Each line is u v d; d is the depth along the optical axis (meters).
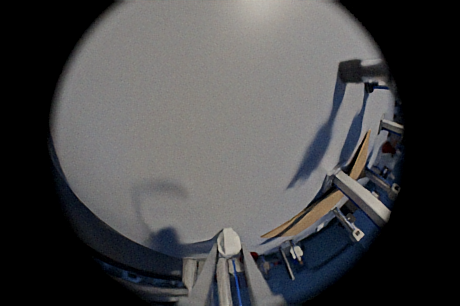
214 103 0.053
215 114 0.056
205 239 0.127
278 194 0.092
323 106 0.060
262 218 0.110
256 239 0.156
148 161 0.062
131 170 0.063
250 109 0.056
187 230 0.108
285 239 0.221
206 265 0.061
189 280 0.149
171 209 0.085
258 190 0.084
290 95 0.055
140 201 0.078
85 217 0.101
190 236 0.119
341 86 0.054
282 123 0.062
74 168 0.052
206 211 0.089
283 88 0.053
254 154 0.068
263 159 0.071
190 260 0.222
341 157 0.090
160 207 0.083
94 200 0.079
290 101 0.057
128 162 0.060
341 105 0.061
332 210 0.191
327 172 0.095
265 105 0.056
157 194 0.075
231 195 0.082
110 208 0.086
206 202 0.083
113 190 0.071
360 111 0.067
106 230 0.148
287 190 0.092
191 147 0.061
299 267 1.448
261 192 0.086
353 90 0.055
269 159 0.072
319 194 0.116
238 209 0.093
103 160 0.056
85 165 0.054
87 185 0.065
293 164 0.077
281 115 0.060
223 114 0.056
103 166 0.058
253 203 0.092
